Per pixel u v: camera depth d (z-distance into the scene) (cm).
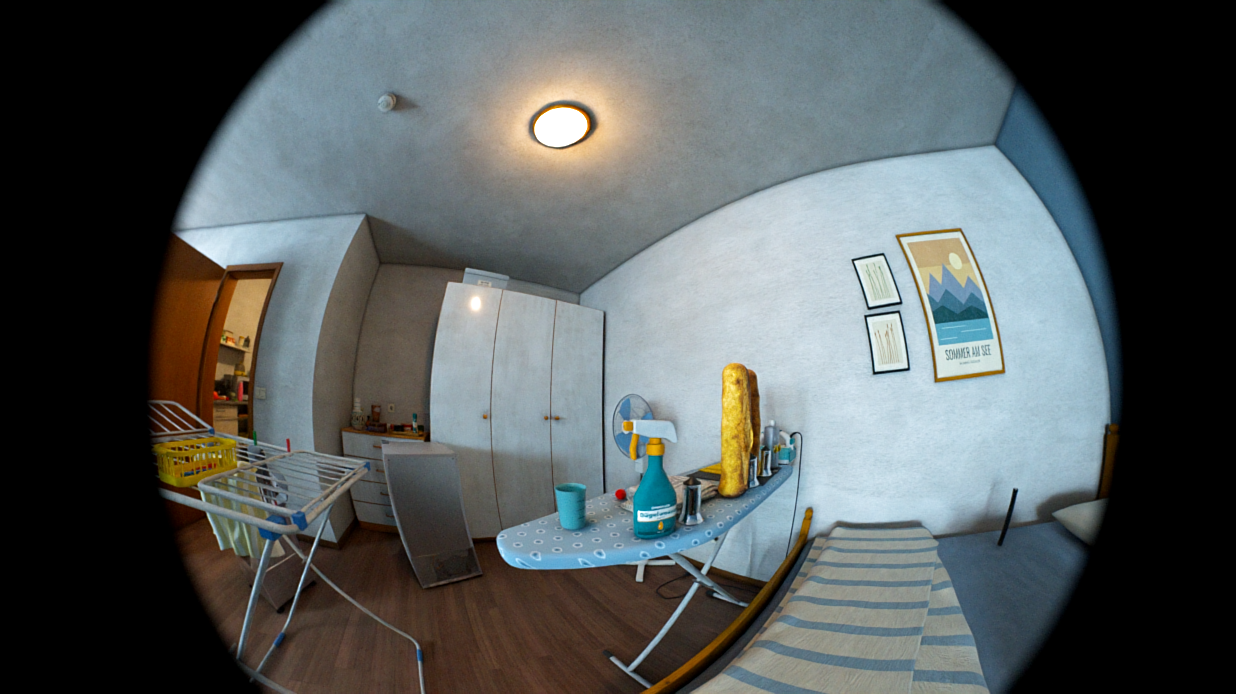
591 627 75.1
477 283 169.1
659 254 185.7
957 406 29.2
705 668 28.1
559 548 34.5
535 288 251.3
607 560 34.4
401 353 153.0
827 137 45.9
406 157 42.7
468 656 29.7
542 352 193.7
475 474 147.7
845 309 83.0
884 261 59.8
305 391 38.4
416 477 83.2
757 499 55.4
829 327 90.7
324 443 53.8
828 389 91.0
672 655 54.1
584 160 98.7
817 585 39.0
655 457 42.7
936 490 31.7
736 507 51.2
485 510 146.9
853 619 17.0
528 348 186.1
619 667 47.0
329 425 64.2
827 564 47.0
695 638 64.4
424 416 166.7
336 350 75.3
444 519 91.4
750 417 59.9
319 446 46.6
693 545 39.8
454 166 72.2
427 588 61.6
